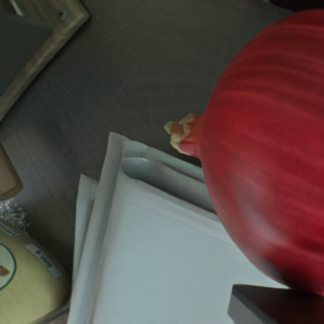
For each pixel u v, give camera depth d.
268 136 0.060
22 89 0.290
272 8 0.208
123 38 0.252
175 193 0.169
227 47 0.224
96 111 0.269
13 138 0.309
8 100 0.291
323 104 0.054
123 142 0.179
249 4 0.213
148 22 0.242
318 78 0.055
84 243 0.227
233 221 0.073
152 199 0.151
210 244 0.154
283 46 0.063
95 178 0.279
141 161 0.172
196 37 0.231
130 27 0.248
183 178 0.164
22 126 0.302
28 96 0.295
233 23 0.220
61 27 0.258
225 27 0.222
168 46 0.239
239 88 0.069
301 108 0.056
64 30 0.257
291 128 0.057
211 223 0.145
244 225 0.069
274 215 0.062
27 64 0.276
